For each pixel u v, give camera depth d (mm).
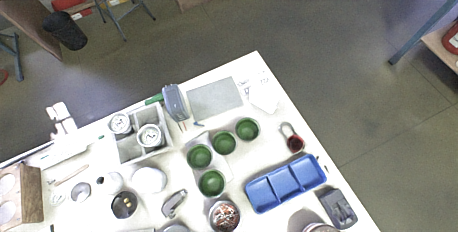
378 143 1348
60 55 1715
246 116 642
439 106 1420
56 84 1639
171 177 585
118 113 587
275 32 1724
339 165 1309
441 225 1164
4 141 1481
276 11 1808
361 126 1395
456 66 1324
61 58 1708
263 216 538
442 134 1349
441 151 1311
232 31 1750
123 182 587
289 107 646
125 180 588
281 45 1672
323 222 526
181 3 1741
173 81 1597
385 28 1685
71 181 595
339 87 1510
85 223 552
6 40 1837
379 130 1379
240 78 693
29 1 1636
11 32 1869
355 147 1346
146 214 553
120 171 598
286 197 548
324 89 1509
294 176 557
